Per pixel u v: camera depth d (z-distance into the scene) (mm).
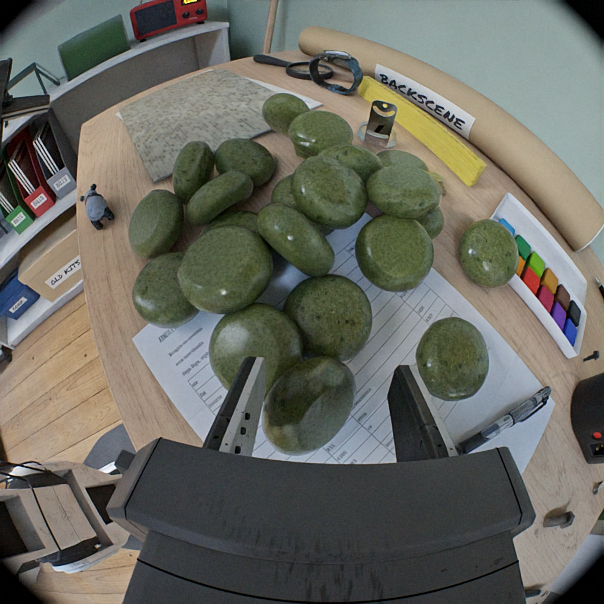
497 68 235
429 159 274
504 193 262
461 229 229
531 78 196
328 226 182
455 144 244
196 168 187
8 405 762
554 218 231
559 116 196
